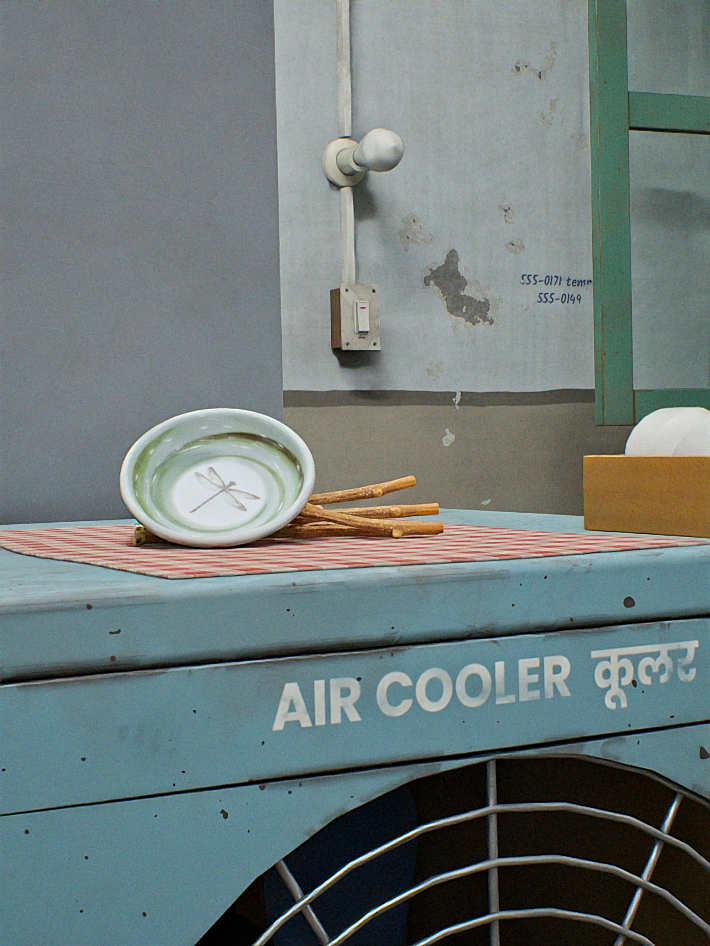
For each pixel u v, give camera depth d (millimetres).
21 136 1076
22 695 548
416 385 2306
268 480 802
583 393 2448
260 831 592
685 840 883
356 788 611
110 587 574
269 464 809
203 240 1140
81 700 559
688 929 883
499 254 2372
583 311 2447
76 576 625
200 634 580
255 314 1160
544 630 656
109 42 1105
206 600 581
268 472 806
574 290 2438
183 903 578
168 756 574
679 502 782
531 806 656
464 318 2344
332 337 2231
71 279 1094
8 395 1074
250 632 589
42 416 1085
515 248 2385
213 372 1145
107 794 563
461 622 633
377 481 2277
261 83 1161
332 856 759
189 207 1135
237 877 588
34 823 551
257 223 1160
